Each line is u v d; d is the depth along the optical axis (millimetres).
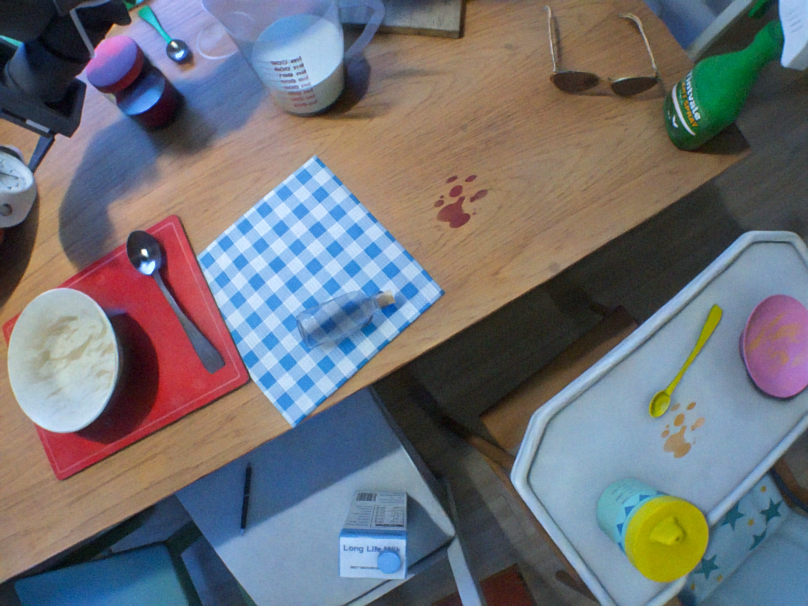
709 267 445
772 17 1198
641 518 333
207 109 495
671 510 329
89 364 444
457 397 1192
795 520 564
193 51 504
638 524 332
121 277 466
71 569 717
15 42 508
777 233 438
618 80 456
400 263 471
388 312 465
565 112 490
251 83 498
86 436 447
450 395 1193
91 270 468
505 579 1115
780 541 554
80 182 487
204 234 478
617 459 423
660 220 1242
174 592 714
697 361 433
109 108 498
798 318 406
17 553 437
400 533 553
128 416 450
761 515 594
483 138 487
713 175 481
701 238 1235
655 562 324
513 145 486
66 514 443
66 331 442
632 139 486
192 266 467
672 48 501
